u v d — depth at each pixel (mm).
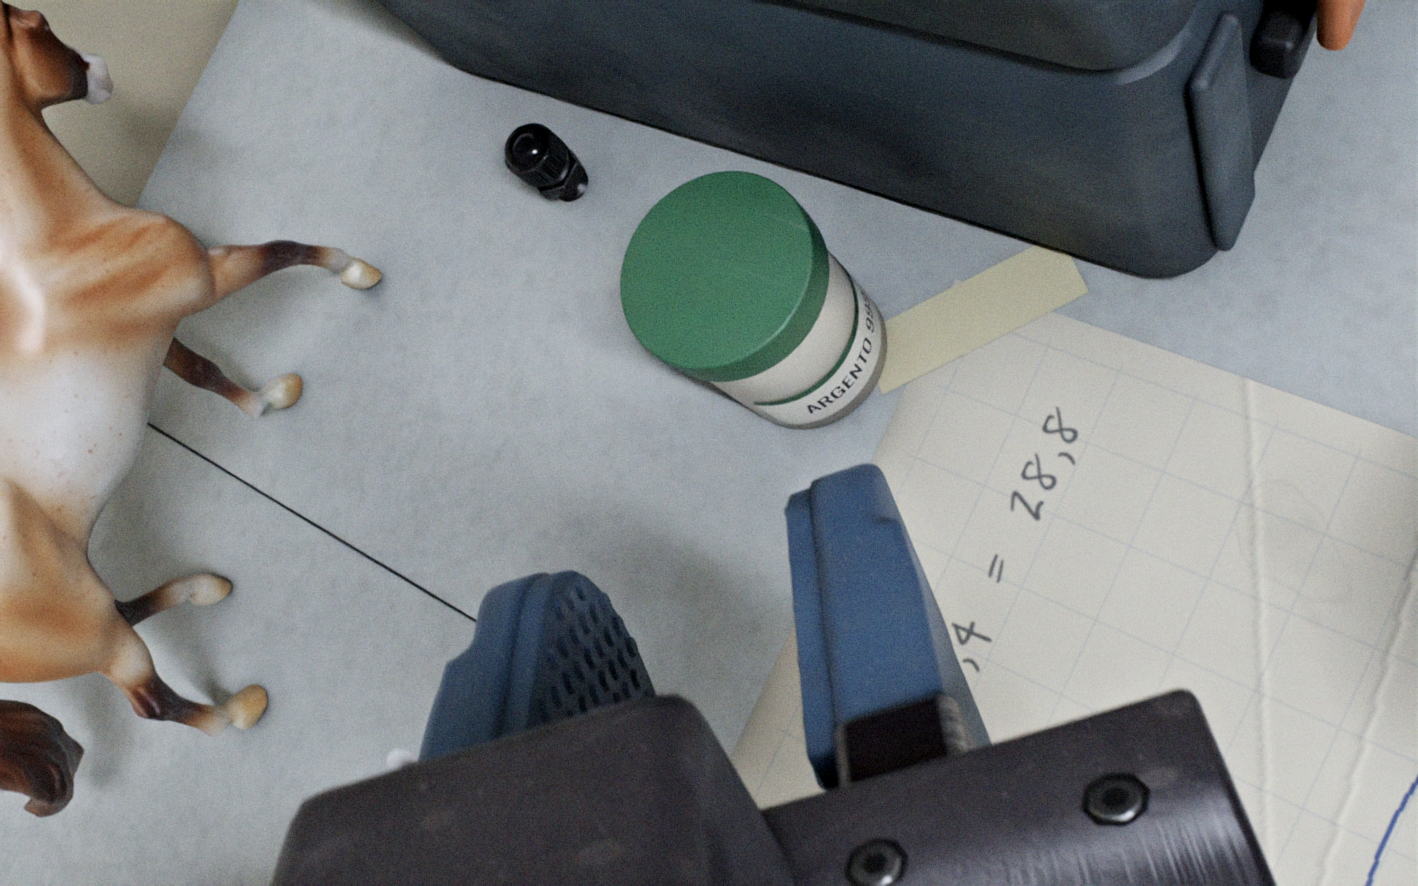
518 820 80
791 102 317
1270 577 294
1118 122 243
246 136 483
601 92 386
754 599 349
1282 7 259
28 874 441
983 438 332
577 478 382
